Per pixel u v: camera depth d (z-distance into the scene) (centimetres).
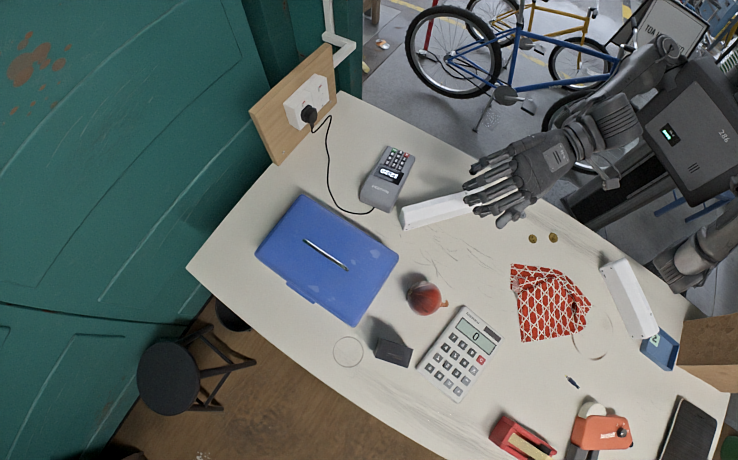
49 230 52.9
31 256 50.3
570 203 135.8
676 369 49.4
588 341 54.4
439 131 189.2
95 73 47.4
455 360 52.7
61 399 72.2
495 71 156.5
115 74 51.5
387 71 212.1
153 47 55.9
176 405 88.6
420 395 52.0
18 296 50.4
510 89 157.7
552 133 40.3
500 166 42.6
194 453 115.6
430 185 70.0
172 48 60.4
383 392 52.4
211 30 66.8
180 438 118.2
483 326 55.4
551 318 56.7
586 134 37.4
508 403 50.6
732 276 142.0
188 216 98.7
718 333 41.8
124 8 45.8
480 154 182.1
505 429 45.2
